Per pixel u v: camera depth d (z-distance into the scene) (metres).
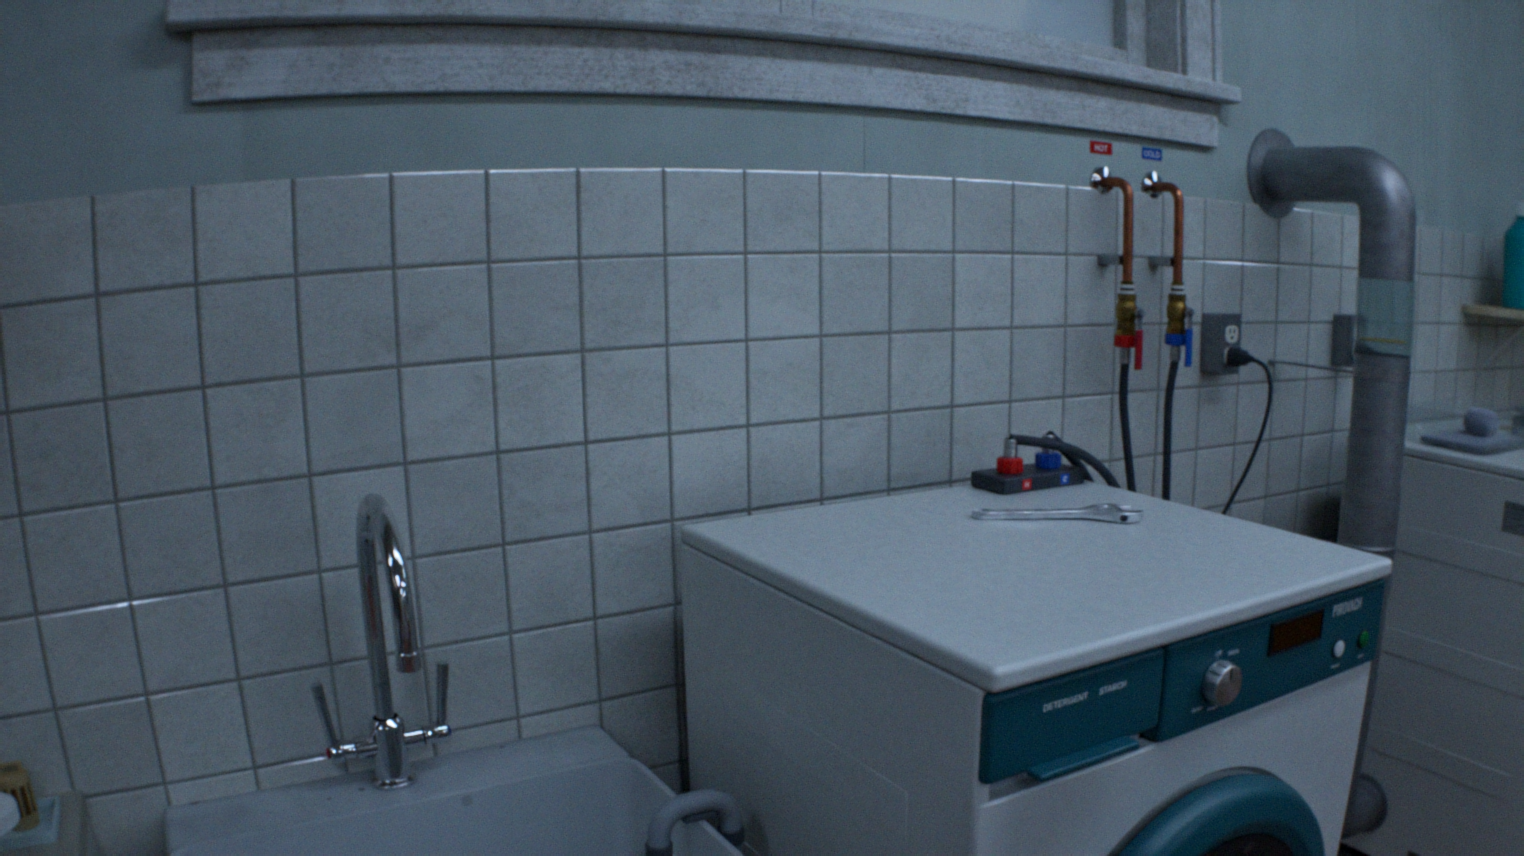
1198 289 1.871
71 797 1.109
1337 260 2.072
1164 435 1.816
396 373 1.238
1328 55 1.962
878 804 1.052
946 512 1.403
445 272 1.240
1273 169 1.877
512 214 1.265
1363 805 2.016
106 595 1.112
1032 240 1.660
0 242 0.977
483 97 1.220
